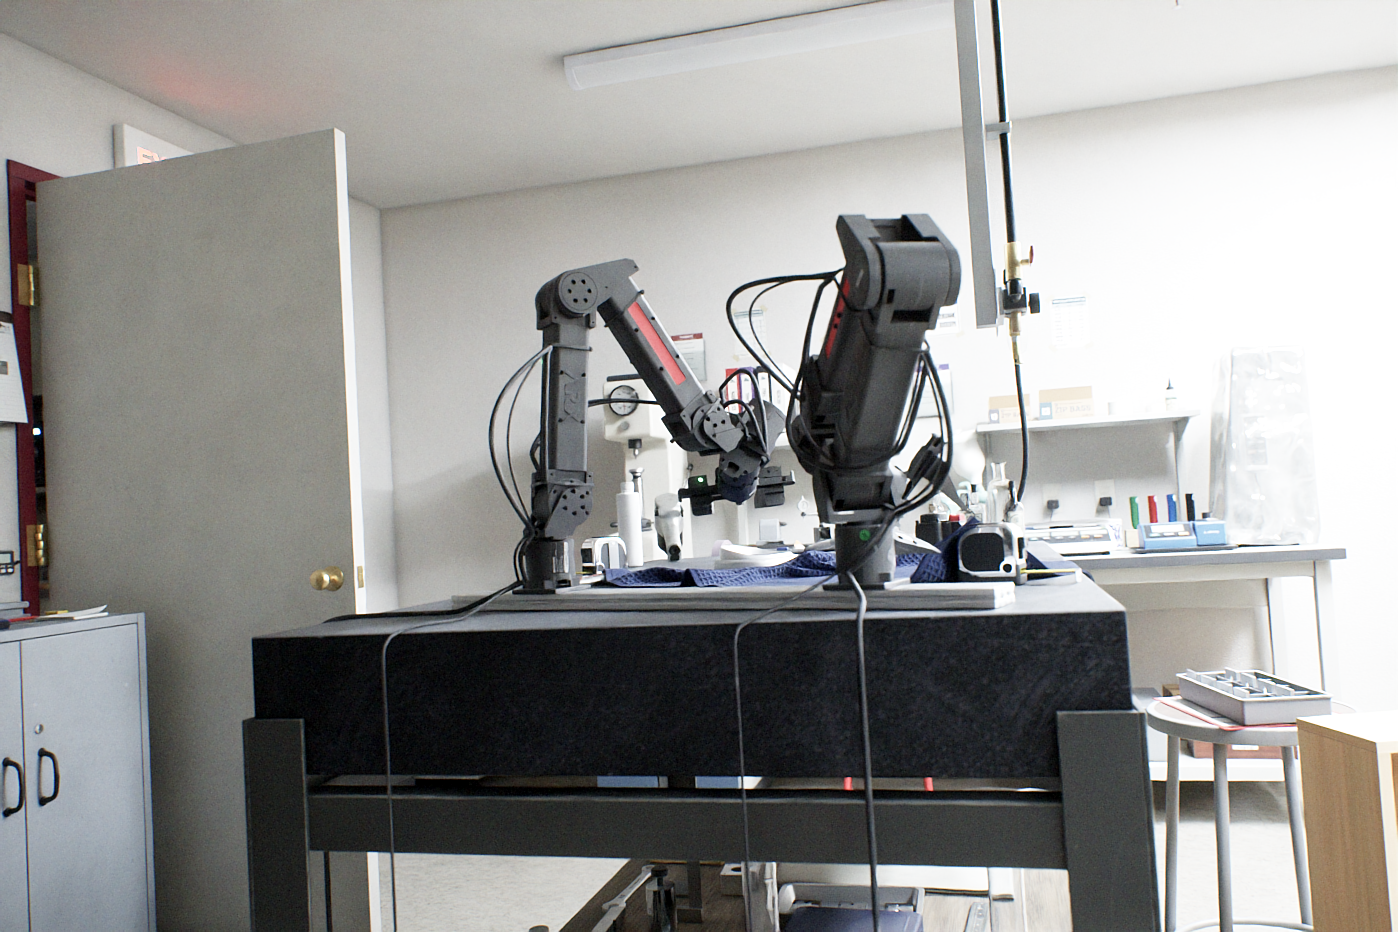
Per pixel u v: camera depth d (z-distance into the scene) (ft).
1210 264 13.245
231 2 9.678
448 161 14.217
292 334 9.294
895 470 4.071
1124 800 3.155
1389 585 12.669
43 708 8.218
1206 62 12.373
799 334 14.522
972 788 13.144
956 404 13.977
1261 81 13.063
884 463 3.636
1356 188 12.857
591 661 3.616
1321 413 12.895
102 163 11.061
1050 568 4.899
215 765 9.427
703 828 3.494
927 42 11.389
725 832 3.475
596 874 10.779
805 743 3.427
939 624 3.330
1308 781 5.023
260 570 9.336
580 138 13.648
